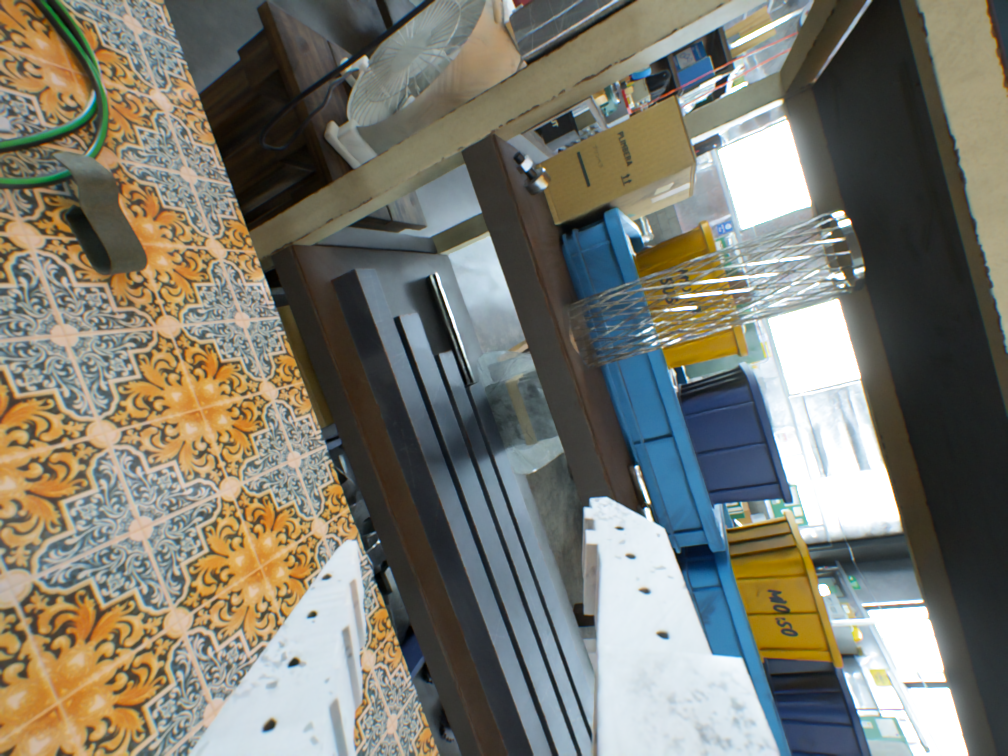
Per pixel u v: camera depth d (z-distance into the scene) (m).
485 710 0.806
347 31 2.104
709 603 0.739
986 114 0.409
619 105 3.411
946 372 0.663
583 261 0.696
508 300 2.984
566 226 0.766
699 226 0.692
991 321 0.443
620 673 0.056
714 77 4.699
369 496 0.747
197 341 0.307
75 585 0.221
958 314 0.586
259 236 0.718
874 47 0.589
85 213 0.253
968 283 0.545
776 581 0.737
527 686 0.871
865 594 9.669
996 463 0.605
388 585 1.067
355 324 0.757
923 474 0.869
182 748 0.240
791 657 0.760
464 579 0.782
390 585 1.067
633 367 0.707
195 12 1.353
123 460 0.252
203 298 0.319
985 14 0.397
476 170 0.579
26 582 0.207
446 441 0.831
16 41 0.262
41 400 0.229
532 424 1.071
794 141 0.862
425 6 0.583
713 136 6.711
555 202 0.712
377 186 0.630
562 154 0.695
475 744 0.774
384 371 0.755
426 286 1.027
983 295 0.443
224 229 0.349
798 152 0.858
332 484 0.374
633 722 0.051
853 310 0.872
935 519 0.878
